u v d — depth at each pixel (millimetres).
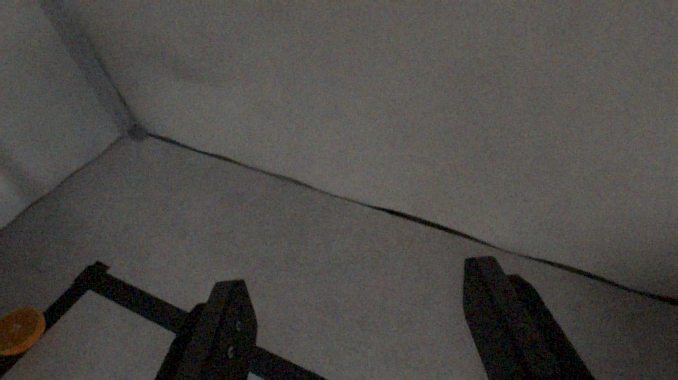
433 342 540
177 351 87
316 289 607
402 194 667
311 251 657
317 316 576
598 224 526
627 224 508
